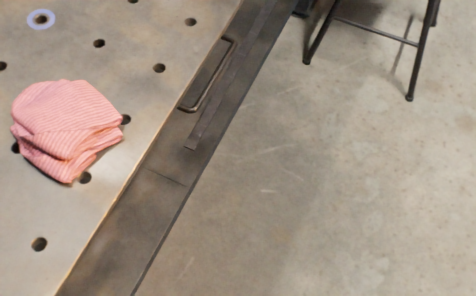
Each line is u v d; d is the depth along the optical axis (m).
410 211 1.718
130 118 0.807
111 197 0.741
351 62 1.995
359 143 1.829
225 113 1.606
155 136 0.795
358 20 2.098
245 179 1.738
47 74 0.834
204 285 1.566
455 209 1.731
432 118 1.896
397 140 1.843
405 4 2.154
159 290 1.551
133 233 1.410
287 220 1.678
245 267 1.599
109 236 1.403
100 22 0.890
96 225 0.721
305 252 1.632
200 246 1.622
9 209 0.724
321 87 1.932
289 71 1.958
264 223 1.669
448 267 1.636
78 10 0.899
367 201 1.726
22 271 0.686
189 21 0.913
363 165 1.789
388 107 1.907
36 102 0.779
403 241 1.667
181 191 1.476
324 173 1.766
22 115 0.755
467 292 1.602
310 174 1.761
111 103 0.815
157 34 0.885
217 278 1.578
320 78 1.951
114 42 0.871
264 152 1.790
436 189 1.761
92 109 0.773
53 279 0.683
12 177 0.747
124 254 1.382
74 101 0.773
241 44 1.731
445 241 1.676
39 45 0.860
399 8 2.141
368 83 1.953
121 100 0.819
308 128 1.846
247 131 1.826
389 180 1.767
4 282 0.678
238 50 1.718
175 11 0.911
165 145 1.542
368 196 1.735
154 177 1.492
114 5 0.909
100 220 0.725
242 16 1.795
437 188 1.763
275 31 1.772
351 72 1.973
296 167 1.770
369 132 1.852
